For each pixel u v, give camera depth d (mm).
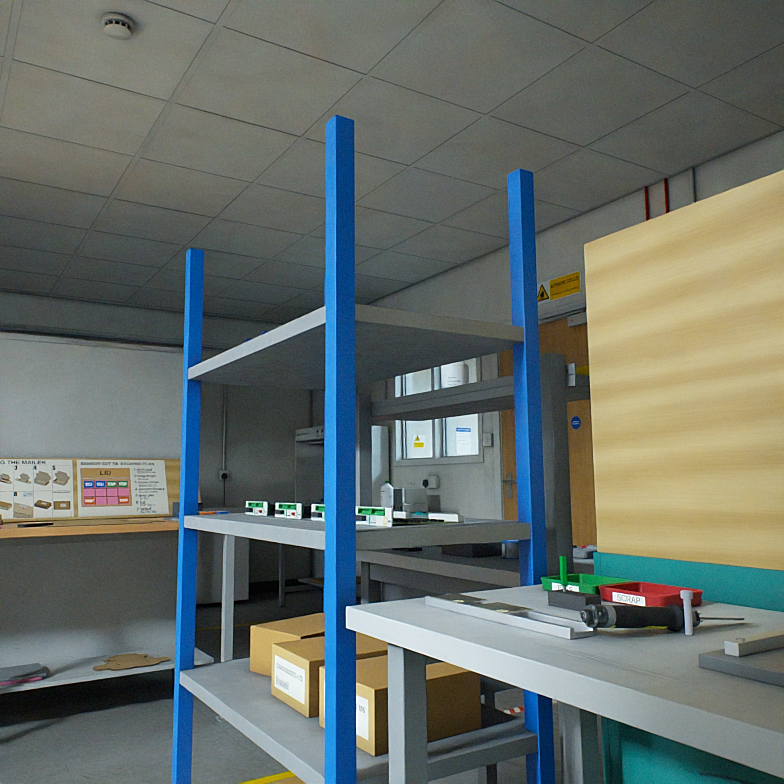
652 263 1193
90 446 3625
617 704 619
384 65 2778
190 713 1666
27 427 3485
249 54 2700
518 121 3222
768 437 1010
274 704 1404
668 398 1151
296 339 1269
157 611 3708
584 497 4211
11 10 2444
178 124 3219
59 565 3493
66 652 3468
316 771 1078
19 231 4558
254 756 2753
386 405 1912
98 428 3655
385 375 1709
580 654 731
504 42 2641
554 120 3216
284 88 2934
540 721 1230
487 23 2531
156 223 4436
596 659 710
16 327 5952
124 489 3590
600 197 4096
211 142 3390
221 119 3177
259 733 1260
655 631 838
